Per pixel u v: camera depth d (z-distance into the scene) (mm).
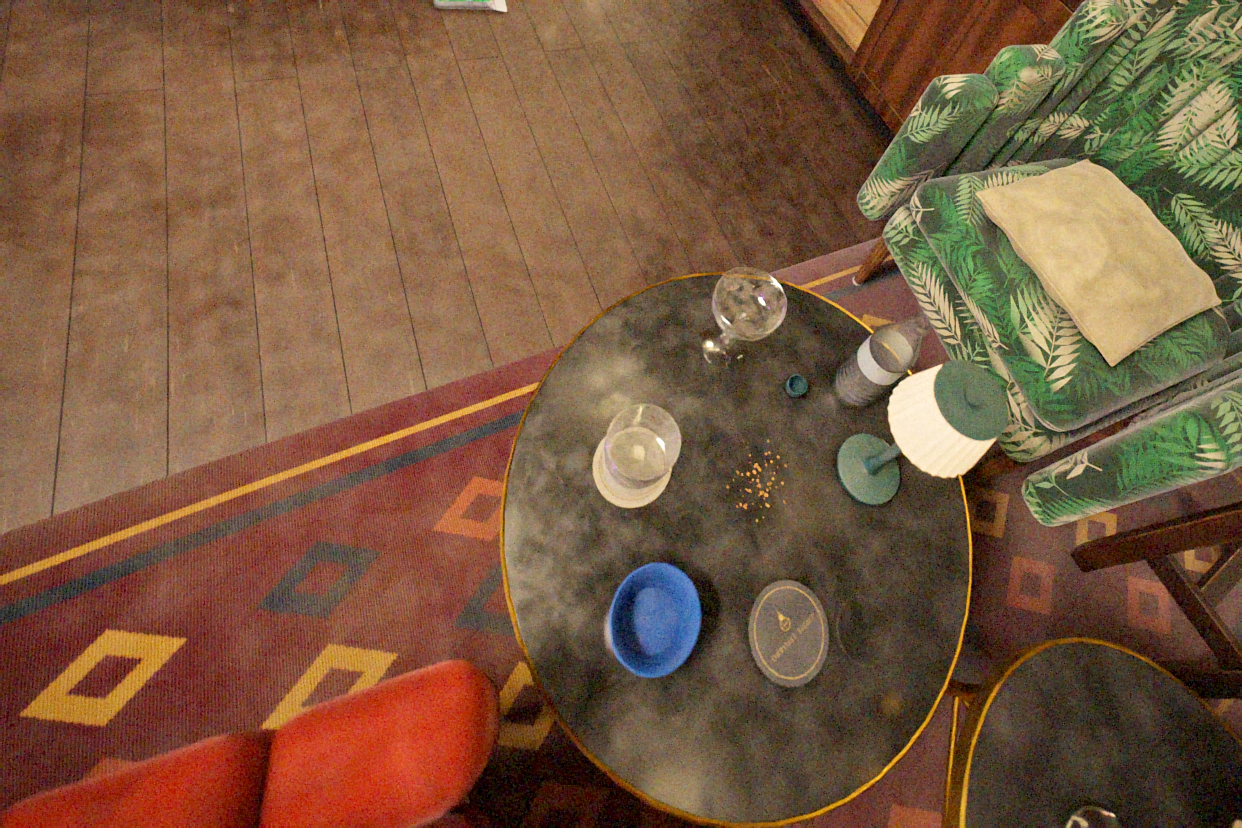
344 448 1035
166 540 911
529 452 718
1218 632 1056
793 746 622
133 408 998
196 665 845
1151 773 620
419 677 463
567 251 1386
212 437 1001
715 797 585
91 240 1133
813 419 841
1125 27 1129
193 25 1483
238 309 1126
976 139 1266
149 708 813
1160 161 1302
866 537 765
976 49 1518
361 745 426
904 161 1257
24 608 838
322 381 1091
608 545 683
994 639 1134
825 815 925
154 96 1341
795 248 1575
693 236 1509
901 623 717
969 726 609
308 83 1470
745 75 1948
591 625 635
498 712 679
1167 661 1175
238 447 1002
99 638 838
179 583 887
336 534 964
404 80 1557
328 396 1079
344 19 1627
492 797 843
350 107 1461
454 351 1184
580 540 678
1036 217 1095
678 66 1885
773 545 730
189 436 994
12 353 1003
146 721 806
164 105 1335
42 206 1148
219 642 863
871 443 828
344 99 1471
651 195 1551
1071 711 632
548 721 901
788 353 893
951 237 1157
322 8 1629
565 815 852
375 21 1653
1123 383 1024
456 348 1189
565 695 598
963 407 613
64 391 990
